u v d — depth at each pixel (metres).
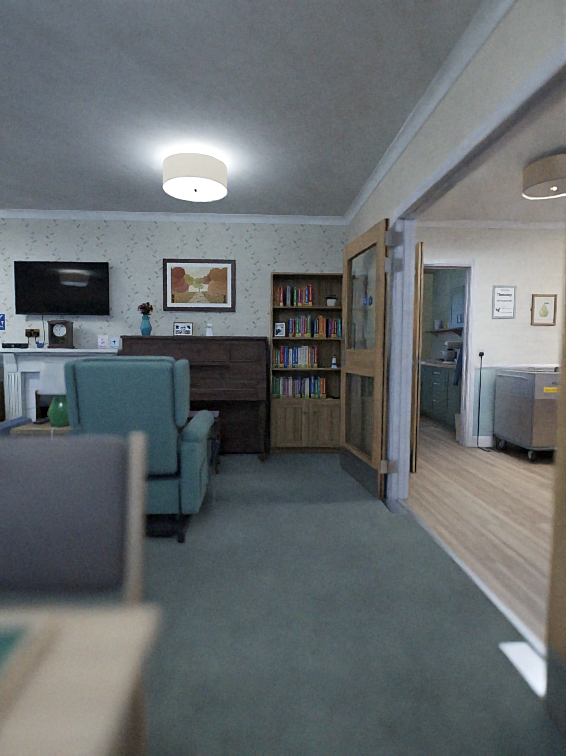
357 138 2.784
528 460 4.146
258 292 4.498
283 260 4.490
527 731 1.198
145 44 1.934
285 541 2.370
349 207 4.140
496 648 1.530
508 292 4.630
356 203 3.970
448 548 2.294
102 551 0.944
